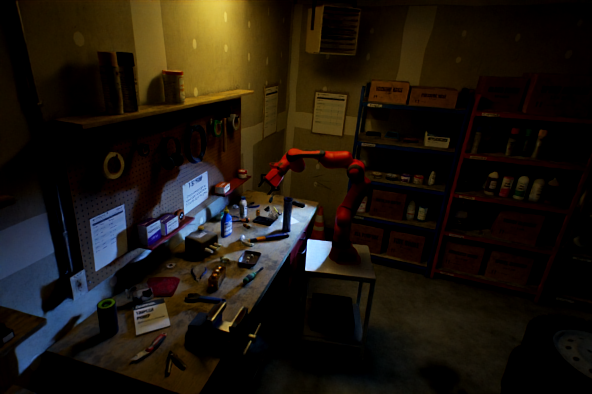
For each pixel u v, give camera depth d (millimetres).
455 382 2603
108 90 1487
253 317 2776
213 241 2222
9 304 1342
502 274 3586
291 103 4051
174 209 2173
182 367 1453
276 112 3683
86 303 1683
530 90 3034
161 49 1871
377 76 3688
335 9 3160
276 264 2174
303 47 3813
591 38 3122
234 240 2414
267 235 2505
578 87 2924
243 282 1961
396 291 3508
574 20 3115
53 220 1442
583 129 3342
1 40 1172
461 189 3441
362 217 3763
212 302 1822
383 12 3490
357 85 3774
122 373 1431
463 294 3548
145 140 1824
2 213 1259
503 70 3364
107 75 1467
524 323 3236
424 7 3381
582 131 3349
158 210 2024
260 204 2998
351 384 2513
